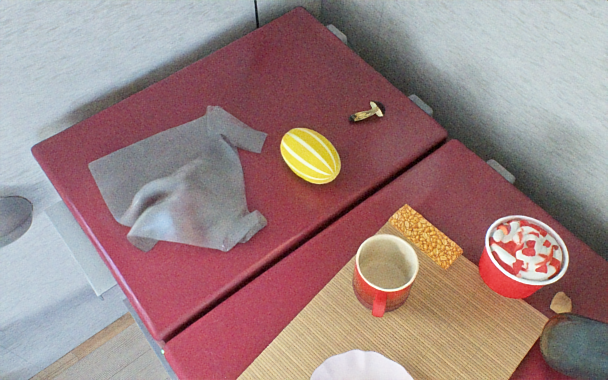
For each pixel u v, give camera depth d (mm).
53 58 987
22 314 1449
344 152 999
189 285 866
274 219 926
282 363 796
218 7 1144
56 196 1226
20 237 1177
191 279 871
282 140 949
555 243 809
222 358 806
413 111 1047
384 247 832
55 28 952
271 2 1233
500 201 940
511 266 793
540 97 950
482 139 1130
